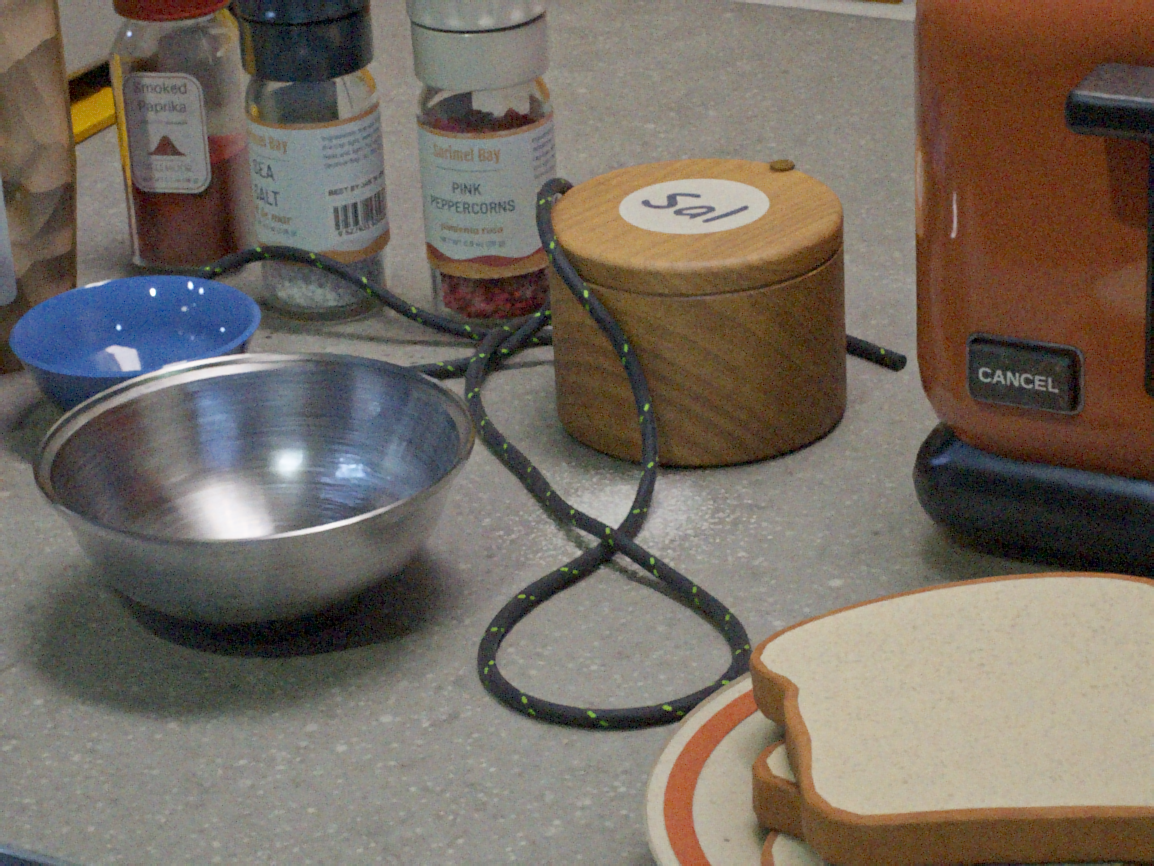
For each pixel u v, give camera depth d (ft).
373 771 2.872
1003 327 3.005
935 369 3.079
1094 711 2.604
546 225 3.372
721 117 4.316
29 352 3.513
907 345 3.628
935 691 2.645
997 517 3.100
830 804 2.481
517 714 2.948
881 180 4.081
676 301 3.298
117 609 3.169
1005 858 2.472
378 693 2.995
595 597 3.139
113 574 3.024
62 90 3.611
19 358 3.463
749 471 3.366
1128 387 2.971
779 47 4.557
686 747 2.751
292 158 3.680
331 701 2.987
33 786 2.881
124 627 3.136
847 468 3.360
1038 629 2.713
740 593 3.131
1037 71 2.892
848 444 3.411
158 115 3.818
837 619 2.777
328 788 2.851
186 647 3.093
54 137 3.610
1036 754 2.544
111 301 3.622
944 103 2.959
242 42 3.668
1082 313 2.963
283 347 3.715
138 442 3.231
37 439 3.529
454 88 3.589
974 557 3.171
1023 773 2.515
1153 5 2.838
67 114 3.625
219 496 3.257
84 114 4.401
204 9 3.784
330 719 2.958
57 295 3.596
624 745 2.889
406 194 4.126
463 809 2.808
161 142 3.831
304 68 3.636
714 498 3.315
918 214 3.054
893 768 2.525
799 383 3.369
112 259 3.982
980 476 3.095
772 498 3.308
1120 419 2.988
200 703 2.996
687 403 3.342
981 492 3.097
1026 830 2.463
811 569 3.167
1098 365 2.976
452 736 2.919
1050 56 2.882
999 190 2.953
